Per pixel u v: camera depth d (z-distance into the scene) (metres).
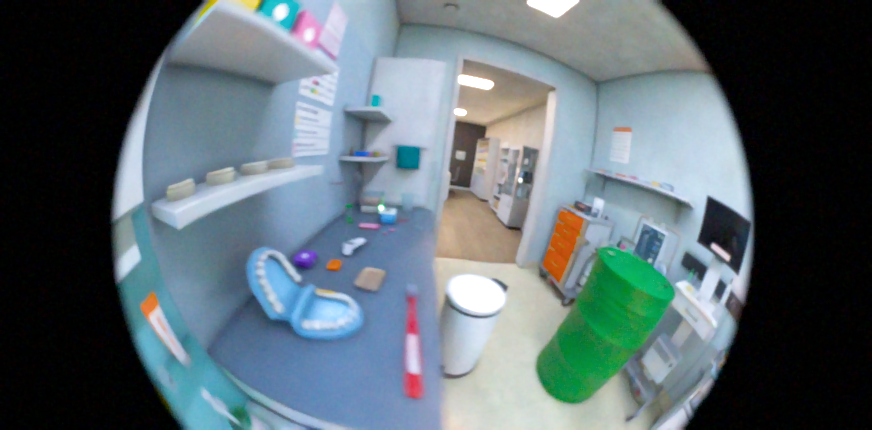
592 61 1.155
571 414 0.641
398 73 1.151
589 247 1.598
